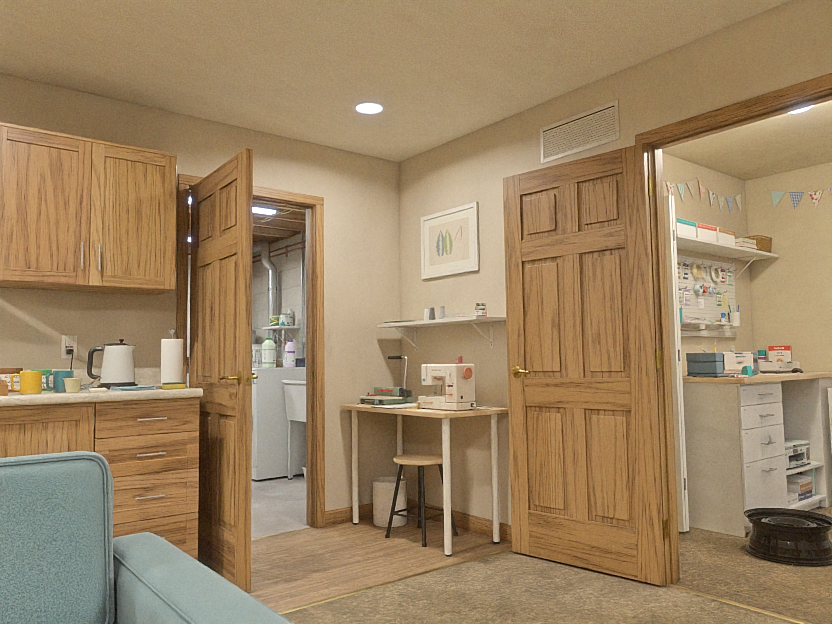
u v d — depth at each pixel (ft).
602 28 9.124
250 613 3.626
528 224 11.314
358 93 11.219
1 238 9.240
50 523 4.373
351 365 13.960
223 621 3.524
